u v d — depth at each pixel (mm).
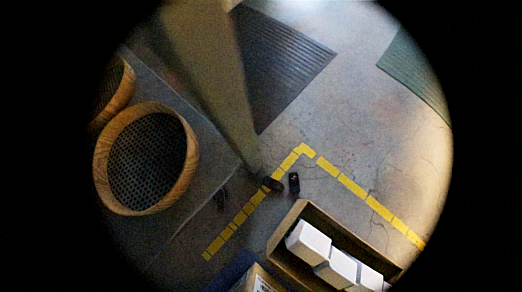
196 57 87
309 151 581
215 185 372
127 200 352
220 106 138
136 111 395
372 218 513
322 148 585
